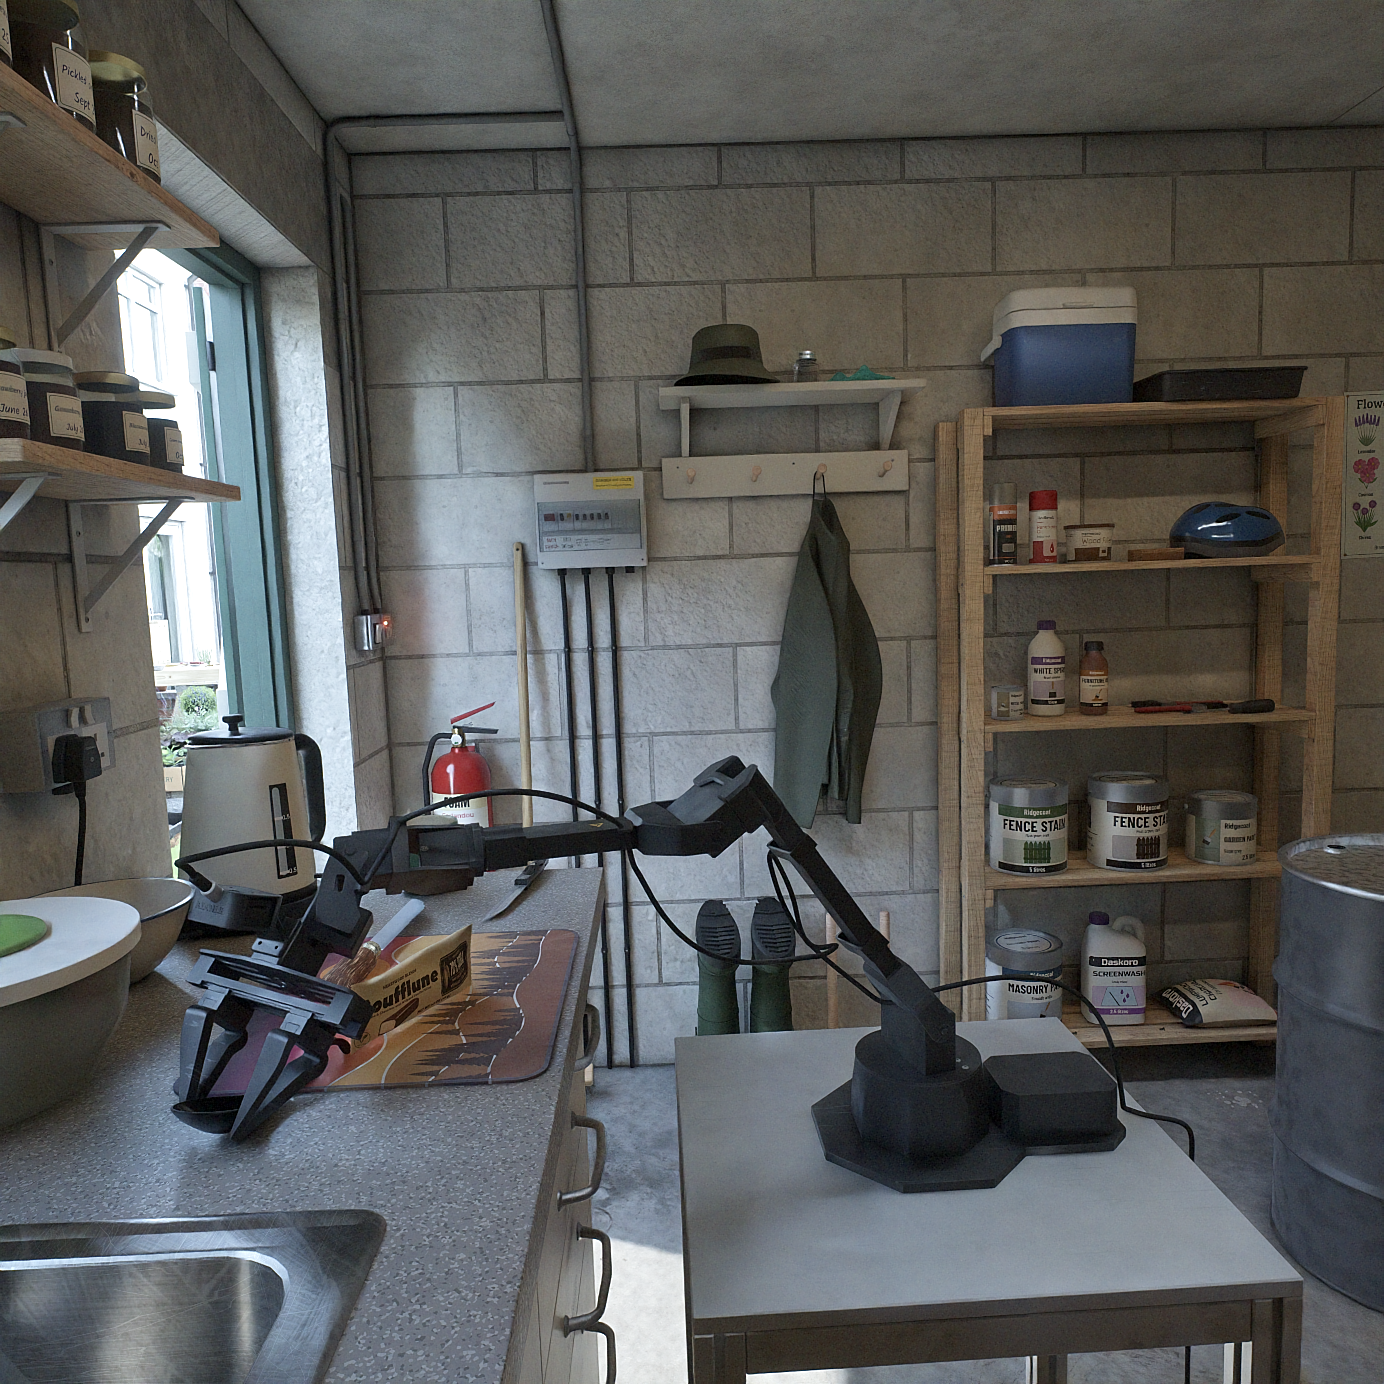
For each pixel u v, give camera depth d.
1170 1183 0.922
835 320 2.530
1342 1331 1.709
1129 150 2.503
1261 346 2.565
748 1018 2.724
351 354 2.423
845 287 2.522
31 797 1.142
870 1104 0.984
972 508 2.333
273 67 1.982
